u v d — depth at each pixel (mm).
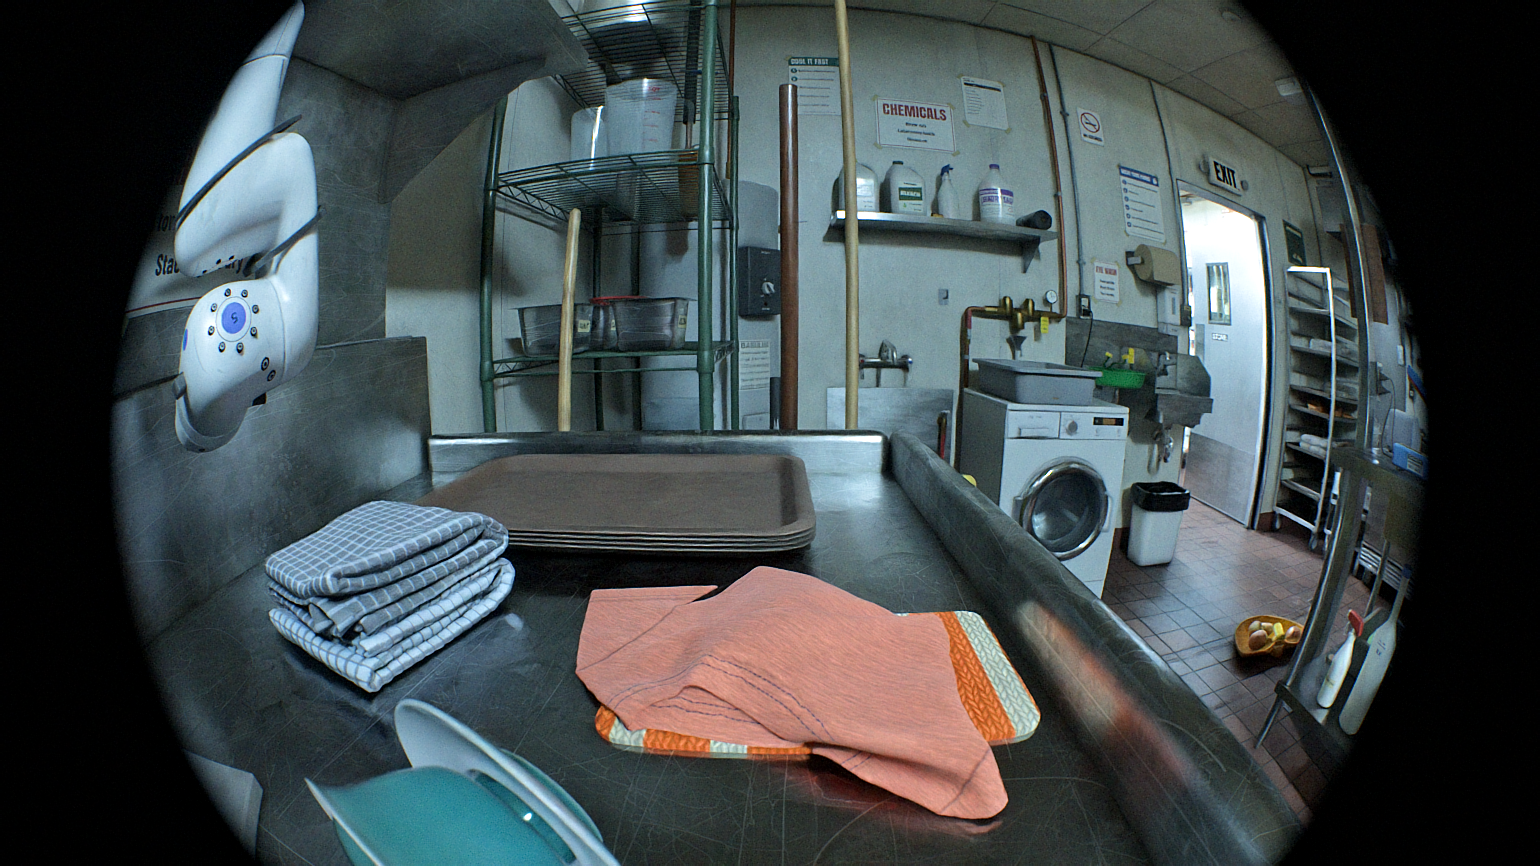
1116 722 210
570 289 1015
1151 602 2059
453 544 354
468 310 993
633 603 415
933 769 220
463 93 614
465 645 340
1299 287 2322
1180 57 1667
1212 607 1901
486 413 1051
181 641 219
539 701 291
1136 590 2192
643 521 555
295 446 491
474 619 366
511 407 1224
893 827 204
